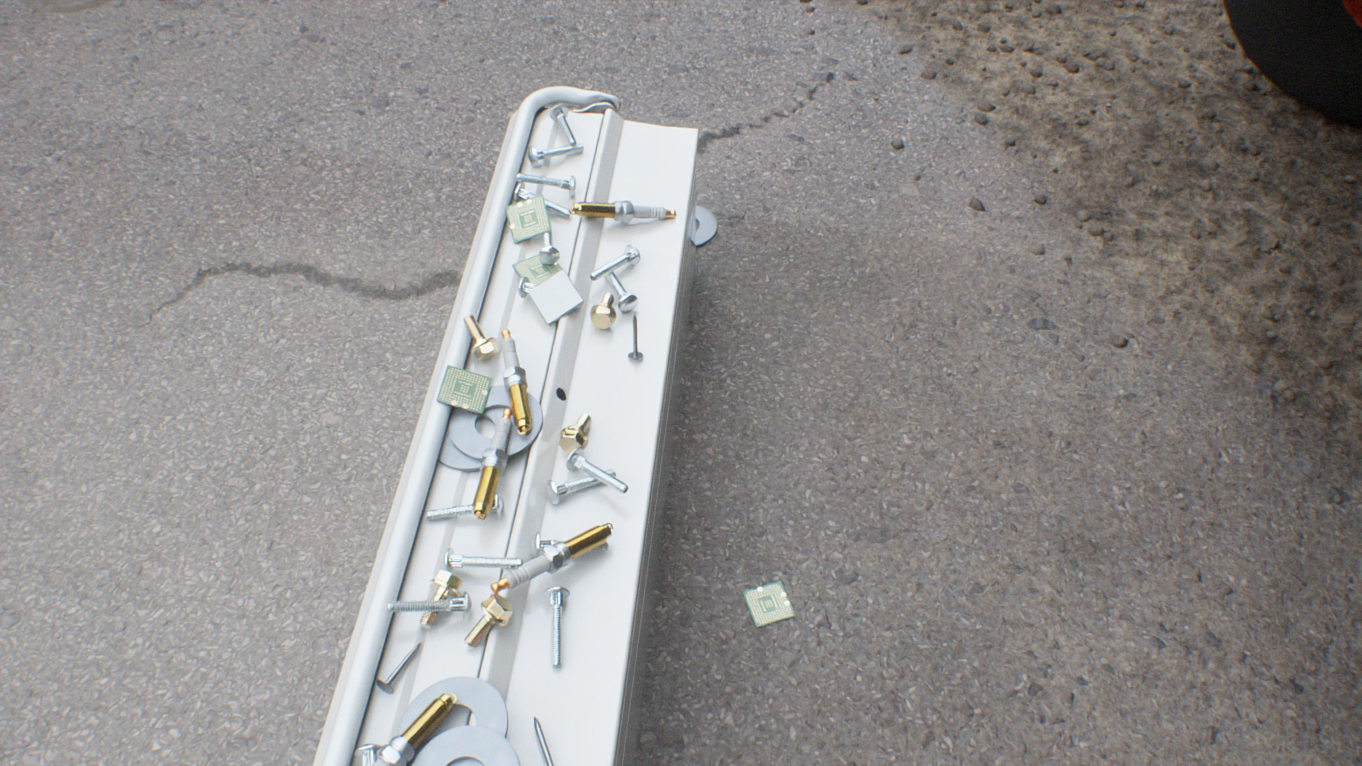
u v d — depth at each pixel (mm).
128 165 1089
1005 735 724
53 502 843
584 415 691
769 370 920
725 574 800
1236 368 917
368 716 572
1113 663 756
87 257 1009
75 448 875
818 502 838
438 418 674
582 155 853
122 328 955
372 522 830
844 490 845
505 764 542
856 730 729
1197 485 847
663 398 718
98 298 977
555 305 739
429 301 972
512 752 545
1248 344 934
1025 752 718
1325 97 1075
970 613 781
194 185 1069
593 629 610
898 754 717
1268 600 783
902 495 844
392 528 645
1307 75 1063
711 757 717
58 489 850
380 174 1077
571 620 613
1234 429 878
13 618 781
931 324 949
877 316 957
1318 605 781
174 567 807
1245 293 968
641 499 663
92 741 725
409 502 636
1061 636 769
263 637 772
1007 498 842
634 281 776
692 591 792
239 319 959
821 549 812
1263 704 735
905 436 875
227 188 1066
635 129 877
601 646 604
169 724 733
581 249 778
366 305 969
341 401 902
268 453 870
